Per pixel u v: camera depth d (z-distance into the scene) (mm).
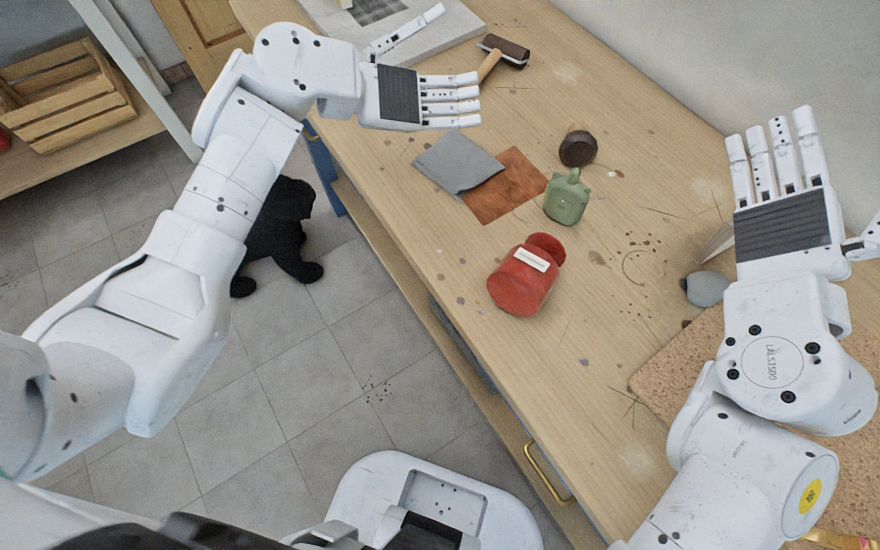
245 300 1721
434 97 604
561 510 1166
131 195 1978
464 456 1438
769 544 321
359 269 1770
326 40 491
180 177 2018
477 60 976
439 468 1083
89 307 417
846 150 697
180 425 1509
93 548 97
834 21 630
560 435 611
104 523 120
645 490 577
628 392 635
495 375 654
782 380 324
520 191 804
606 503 571
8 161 1796
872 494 563
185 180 2009
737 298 370
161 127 1862
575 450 601
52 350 351
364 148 865
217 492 1409
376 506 1041
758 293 359
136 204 1953
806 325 324
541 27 1022
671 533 336
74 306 395
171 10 1899
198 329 427
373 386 1552
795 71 702
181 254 436
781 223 403
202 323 432
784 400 318
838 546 521
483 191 806
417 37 987
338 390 1549
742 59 761
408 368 1578
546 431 614
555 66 959
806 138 415
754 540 317
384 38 574
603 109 896
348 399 1533
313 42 484
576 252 744
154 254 432
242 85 493
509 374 652
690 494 348
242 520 1371
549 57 973
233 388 1562
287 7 1086
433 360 1589
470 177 808
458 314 698
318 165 1598
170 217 440
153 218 1916
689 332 669
